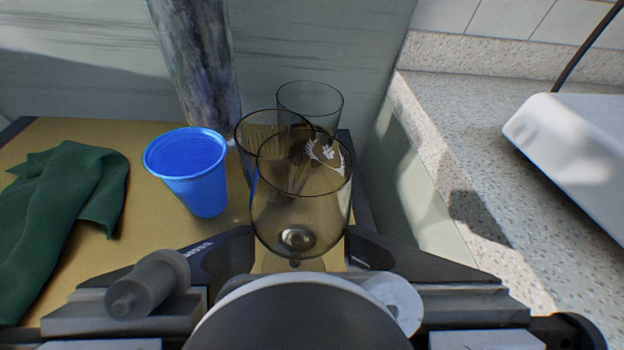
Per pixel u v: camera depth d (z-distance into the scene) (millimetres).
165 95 358
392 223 343
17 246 205
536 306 147
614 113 182
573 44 335
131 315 59
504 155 229
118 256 226
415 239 282
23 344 60
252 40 309
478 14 298
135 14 278
